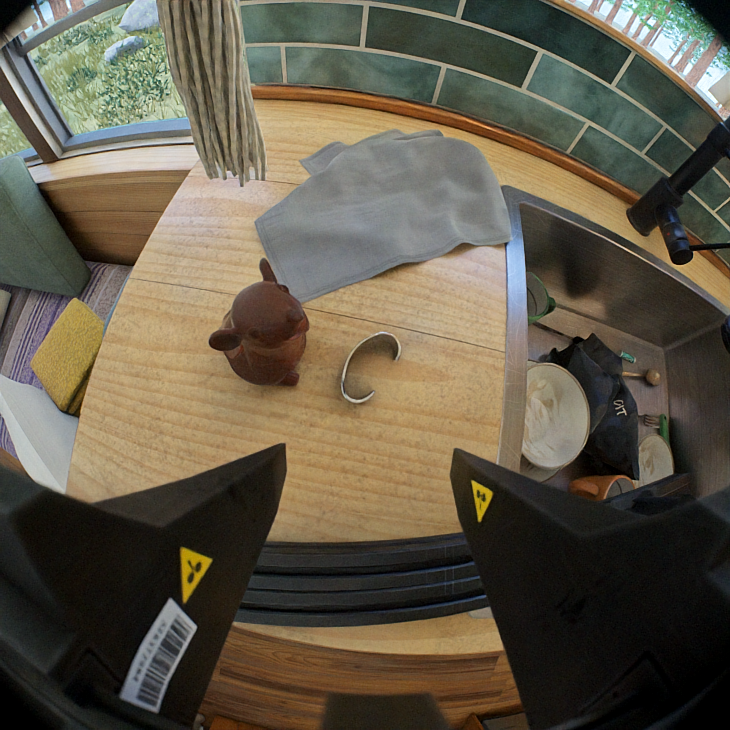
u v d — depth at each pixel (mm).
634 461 377
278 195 308
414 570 194
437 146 291
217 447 233
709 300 348
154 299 264
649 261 343
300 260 285
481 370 270
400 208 297
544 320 521
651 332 501
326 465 237
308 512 226
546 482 439
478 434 253
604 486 356
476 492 72
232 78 136
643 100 220
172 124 469
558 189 359
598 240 350
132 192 500
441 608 183
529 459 369
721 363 363
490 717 734
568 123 313
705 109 167
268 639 878
